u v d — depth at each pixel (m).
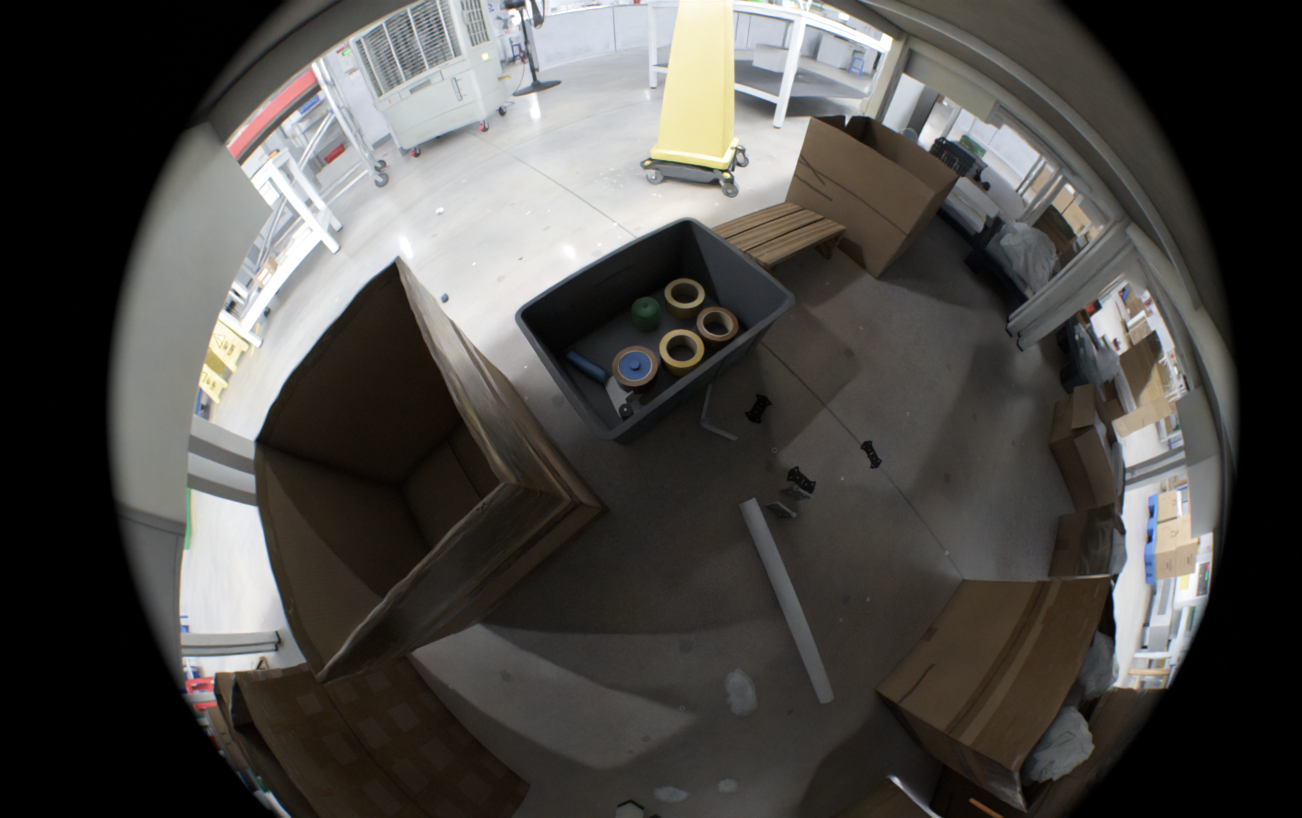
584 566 0.634
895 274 0.968
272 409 0.247
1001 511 0.658
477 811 0.211
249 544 0.483
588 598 0.609
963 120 3.219
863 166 0.682
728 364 0.758
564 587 0.615
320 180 2.097
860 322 0.873
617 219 1.008
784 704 0.514
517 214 1.040
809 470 0.715
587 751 0.459
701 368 0.577
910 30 0.306
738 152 1.092
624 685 0.537
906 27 0.295
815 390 0.787
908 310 0.907
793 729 0.484
